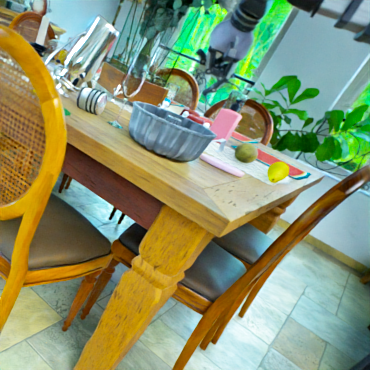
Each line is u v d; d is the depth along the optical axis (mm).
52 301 1633
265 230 2052
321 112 3305
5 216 952
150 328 1703
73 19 3939
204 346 1689
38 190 843
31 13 2106
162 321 1780
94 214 2511
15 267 988
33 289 1660
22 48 719
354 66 3087
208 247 1462
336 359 2011
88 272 1227
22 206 896
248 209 917
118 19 4357
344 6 662
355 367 722
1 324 1098
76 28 4043
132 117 1065
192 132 970
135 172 921
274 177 1255
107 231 2366
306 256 3239
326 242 3507
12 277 1010
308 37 3242
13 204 915
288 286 2592
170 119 1063
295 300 2444
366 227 3281
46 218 1217
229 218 809
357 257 3374
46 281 1113
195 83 2358
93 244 1200
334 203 947
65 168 1141
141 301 1046
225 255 1451
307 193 3518
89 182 1093
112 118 1288
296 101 3140
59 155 774
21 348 1360
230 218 812
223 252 1470
